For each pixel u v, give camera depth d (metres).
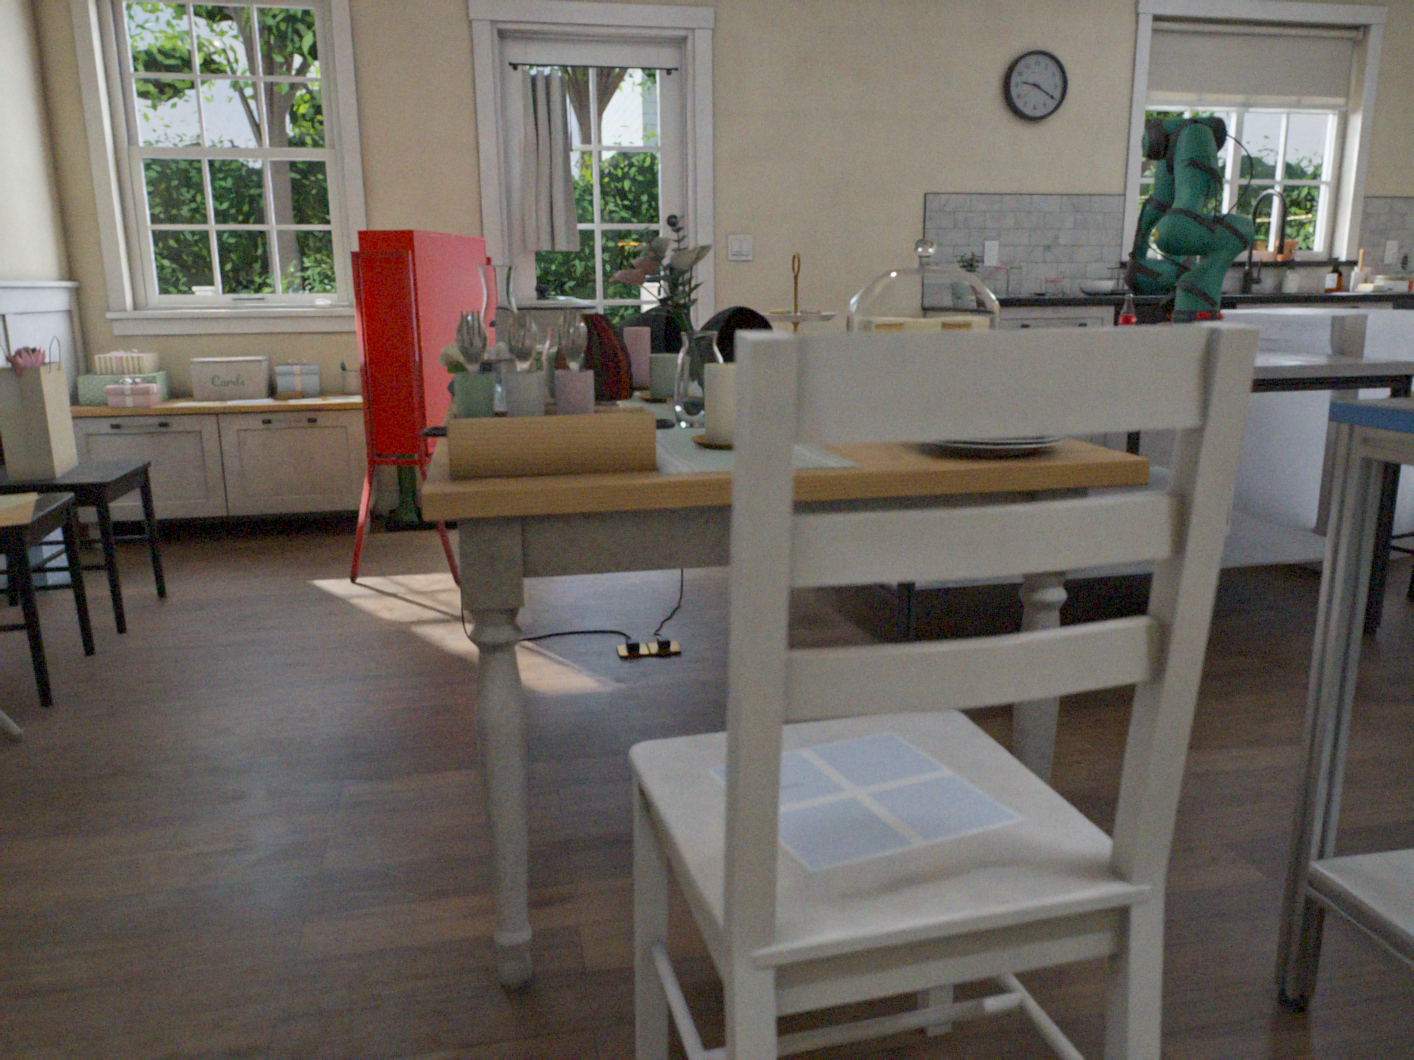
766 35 4.732
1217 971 1.581
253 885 1.833
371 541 4.320
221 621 3.294
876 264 5.054
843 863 1.010
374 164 4.522
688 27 4.640
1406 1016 1.481
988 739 1.284
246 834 2.004
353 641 3.096
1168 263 3.167
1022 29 4.957
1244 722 2.473
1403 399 1.354
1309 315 3.574
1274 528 3.373
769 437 0.746
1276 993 1.531
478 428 1.338
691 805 1.127
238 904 1.776
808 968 0.910
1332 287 5.354
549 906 1.763
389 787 2.188
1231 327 0.820
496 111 4.572
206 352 4.545
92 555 4.131
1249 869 1.855
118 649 3.045
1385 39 5.336
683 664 2.884
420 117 4.519
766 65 4.759
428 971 1.598
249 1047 1.441
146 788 2.193
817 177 4.911
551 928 1.702
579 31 4.582
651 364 2.199
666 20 4.615
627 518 1.434
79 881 1.850
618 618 3.289
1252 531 3.336
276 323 4.564
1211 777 2.200
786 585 0.786
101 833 2.013
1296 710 2.539
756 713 0.813
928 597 3.480
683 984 1.563
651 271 1.768
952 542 0.807
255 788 2.189
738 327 2.390
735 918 0.868
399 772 2.256
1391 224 5.556
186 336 4.516
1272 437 3.770
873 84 4.872
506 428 1.345
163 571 3.887
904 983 0.939
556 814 2.070
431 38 4.463
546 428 1.355
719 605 3.413
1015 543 0.819
